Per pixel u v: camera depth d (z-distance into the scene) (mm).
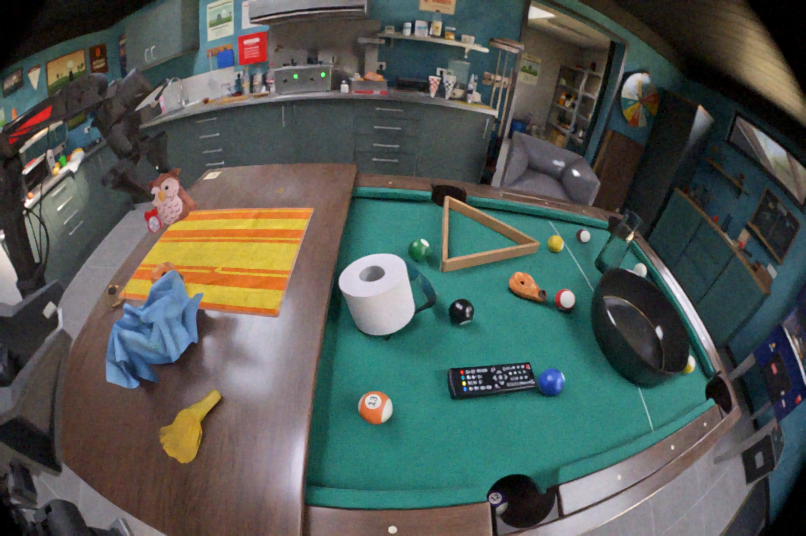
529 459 360
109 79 1421
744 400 954
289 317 440
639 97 1828
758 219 958
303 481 271
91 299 1293
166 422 279
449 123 1908
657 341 531
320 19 1620
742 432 749
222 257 523
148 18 1005
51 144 948
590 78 3403
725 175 1334
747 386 980
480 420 411
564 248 781
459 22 1698
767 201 788
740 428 785
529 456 364
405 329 530
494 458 364
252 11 1236
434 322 547
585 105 3757
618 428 383
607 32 1445
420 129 1967
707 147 1510
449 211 848
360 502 283
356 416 404
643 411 401
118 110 228
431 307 573
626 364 436
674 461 273
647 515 660
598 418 403
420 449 374
